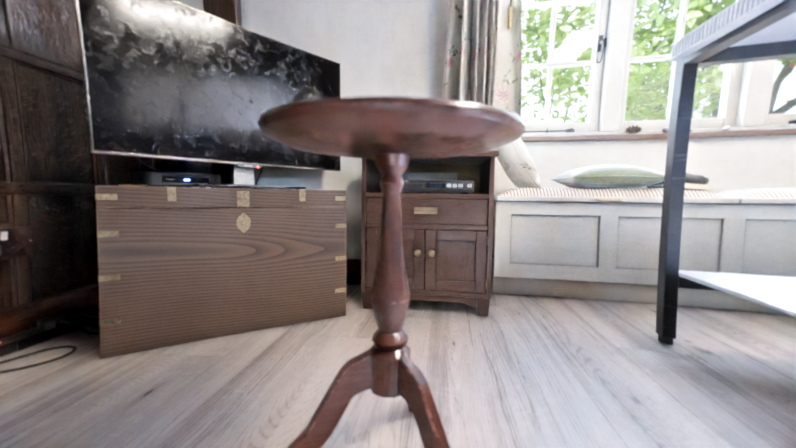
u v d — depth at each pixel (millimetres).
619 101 1872
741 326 1361
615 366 1000
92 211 1386
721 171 1820
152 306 1062
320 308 1292
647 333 1246
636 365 1012
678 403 846
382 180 568
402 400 809
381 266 570
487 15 1502
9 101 1148
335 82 1656
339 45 1740
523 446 679
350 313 1368
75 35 1336
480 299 1352
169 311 1081
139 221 1033
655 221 1546
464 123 408
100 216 996
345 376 574
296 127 435
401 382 563
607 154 1878
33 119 1212
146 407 798
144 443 691
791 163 1784
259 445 673
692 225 1530
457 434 703
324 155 1632
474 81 1524
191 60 1222
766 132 1756
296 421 737
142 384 888
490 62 1514
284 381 885
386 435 697
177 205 1070
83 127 1354
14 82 1161
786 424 807
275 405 790
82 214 1354
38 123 1224
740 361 1078
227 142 1316
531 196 1578
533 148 1923
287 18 1764
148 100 1142
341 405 576
